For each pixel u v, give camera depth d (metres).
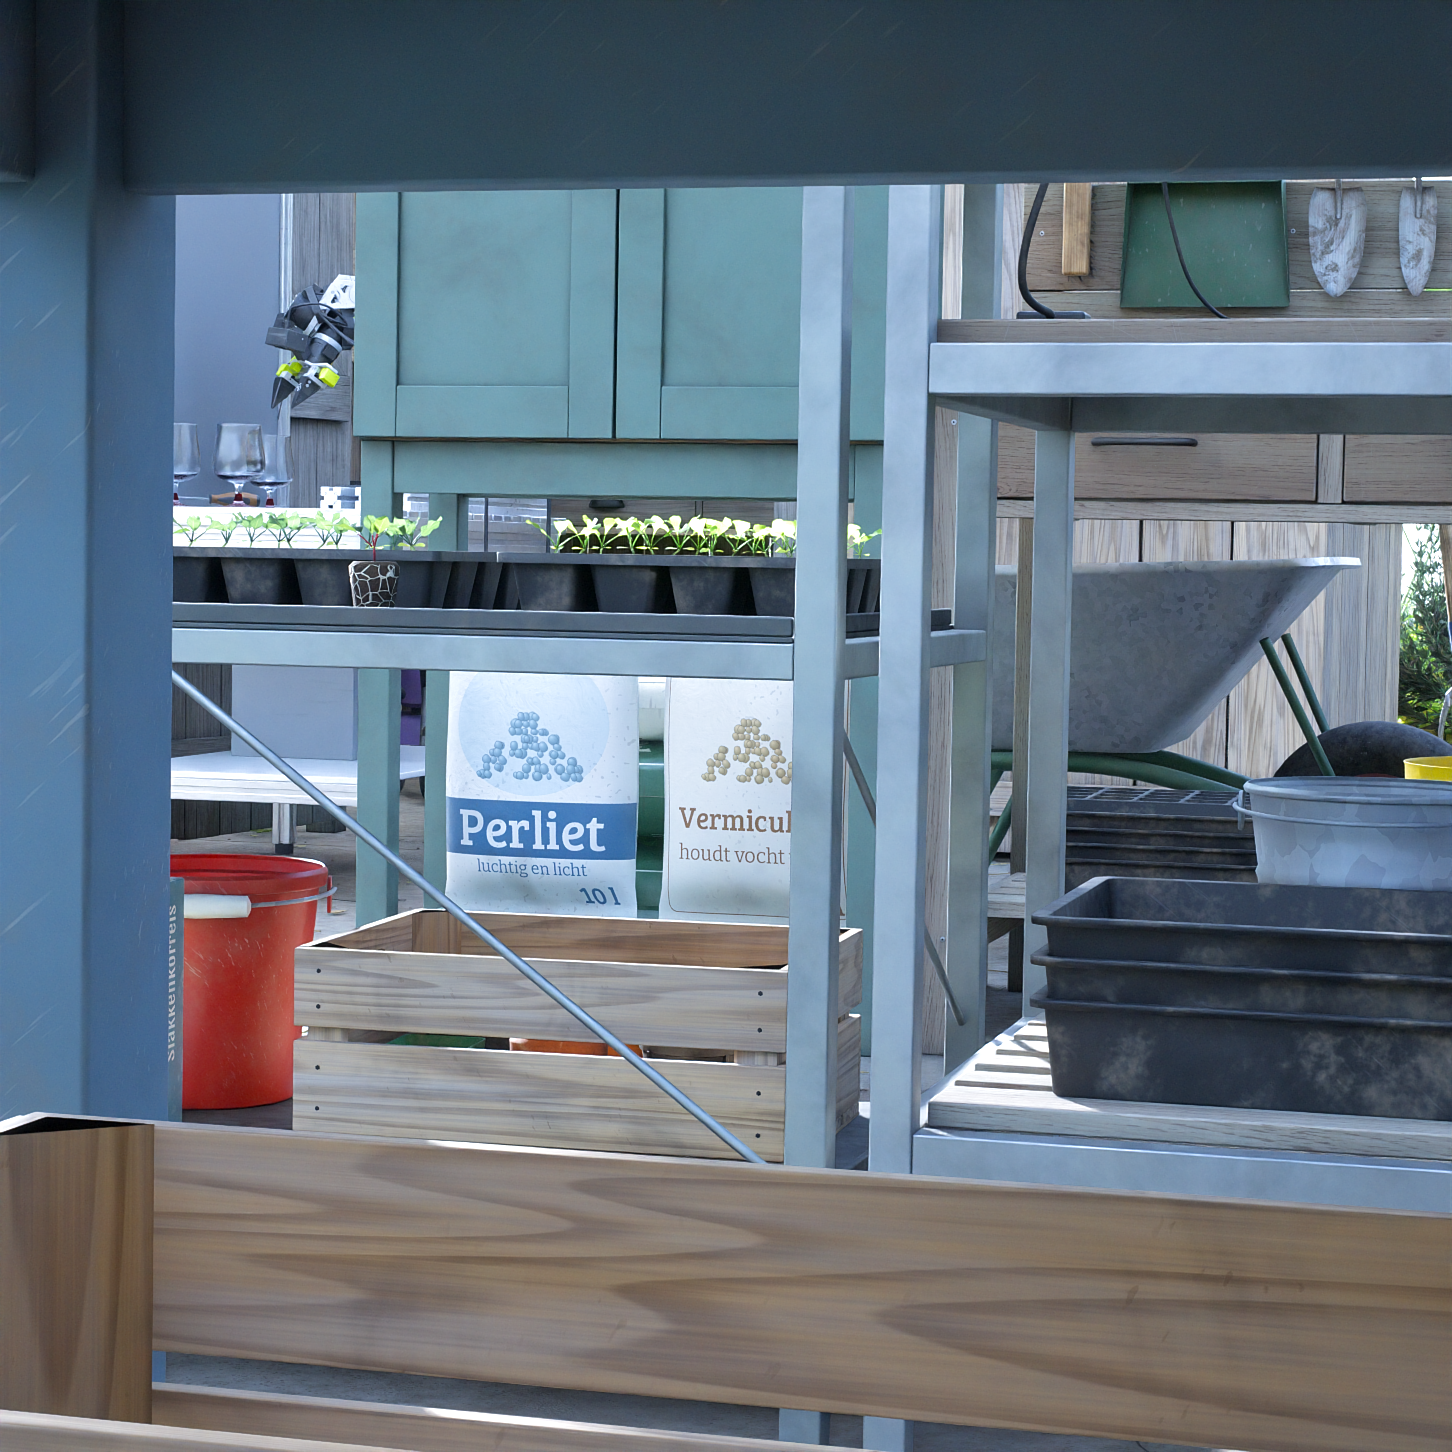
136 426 1.085
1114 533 6.600
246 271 6.399
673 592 2.436
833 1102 2.209
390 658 2.262
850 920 4.047
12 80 1.038
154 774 1.107
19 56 1.042
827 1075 2.190
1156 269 4.536
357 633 2.268
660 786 4.465
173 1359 2.482
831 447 2.168
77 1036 1.064
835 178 1.005
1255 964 2.184
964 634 2.611
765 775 4.183
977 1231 0.845
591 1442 0.877
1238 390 2.093
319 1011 2.509
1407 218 4.436
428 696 4.455
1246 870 4.017
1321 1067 2.176
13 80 1.038
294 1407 0.900
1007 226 6.630
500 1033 2.474
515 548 6.169
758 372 4.032
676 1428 2.312
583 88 1.025
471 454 4.160
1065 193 4.523
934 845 4.063
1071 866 4.084
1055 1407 0.841
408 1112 2.495
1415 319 2.091
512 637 2.237
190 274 6.148
